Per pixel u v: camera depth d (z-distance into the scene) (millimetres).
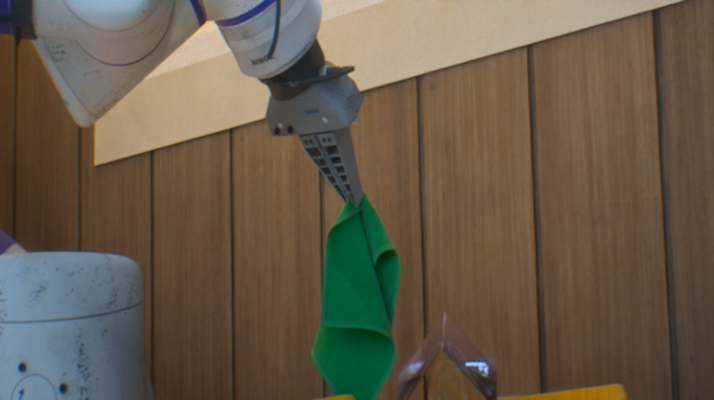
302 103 1640
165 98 2657
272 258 2445
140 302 1335
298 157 2427
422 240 2242
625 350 1989
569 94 2086
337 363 1696
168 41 1538
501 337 2125
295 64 1616
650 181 1987
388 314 1699
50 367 1255
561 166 2084
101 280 1288
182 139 2616
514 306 2115
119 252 2707
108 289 1292
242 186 2508
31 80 2934
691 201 1943
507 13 2167
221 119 2554
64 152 2842
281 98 1632
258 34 1580
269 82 1622
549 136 2102
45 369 1254
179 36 1547
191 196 2591
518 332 2106
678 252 1949
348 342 1696
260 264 2462
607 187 2030
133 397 1305
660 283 1963
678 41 1978
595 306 2026
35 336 1256
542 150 2107
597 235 2034
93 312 1278
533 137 2125
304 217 2405
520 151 2133
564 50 2098
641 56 2014
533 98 2131
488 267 2152
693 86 1957
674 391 1939
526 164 2124
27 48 2953
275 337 2424
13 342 1254
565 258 2065
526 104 2133
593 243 2037
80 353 1267
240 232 2501
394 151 2291
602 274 2023
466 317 2170
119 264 1307
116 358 1289
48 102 2891
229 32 1589
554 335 2066
